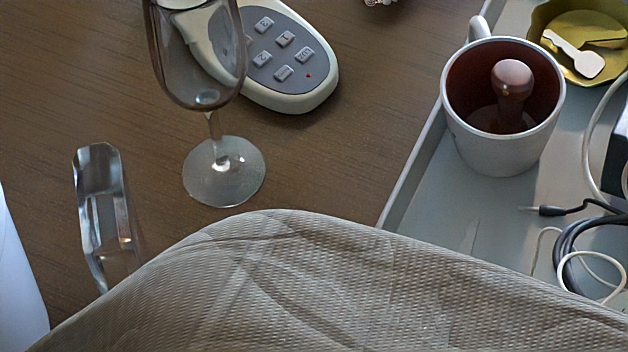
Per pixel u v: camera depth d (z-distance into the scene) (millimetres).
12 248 947
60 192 1117
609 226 1059
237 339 760
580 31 1133
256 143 1128
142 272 795
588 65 1118
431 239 1063
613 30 1136
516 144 1029
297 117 1137
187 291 776
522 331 767
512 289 780
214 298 773
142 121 1144
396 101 1138
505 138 1021
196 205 1104
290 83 1127
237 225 808
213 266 786
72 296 1074
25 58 1180
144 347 767
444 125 1104
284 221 809
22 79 1170
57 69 1173
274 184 1109
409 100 1138
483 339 764
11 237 947
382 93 1142
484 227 1065
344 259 792
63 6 1203
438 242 1061
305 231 803
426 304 777
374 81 1148
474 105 1102
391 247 796
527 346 762
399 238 801
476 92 1095
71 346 804
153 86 1159
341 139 1125
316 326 765
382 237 800
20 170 1129
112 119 1146
